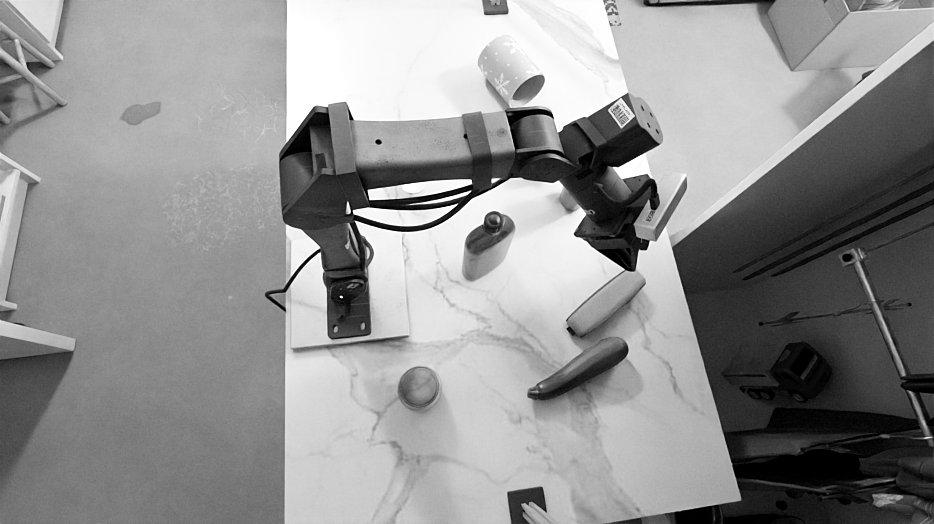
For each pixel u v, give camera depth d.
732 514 1.442
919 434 1.161
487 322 0.899
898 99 0.633
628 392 0.876
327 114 0.475
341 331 0.849
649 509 0.812
